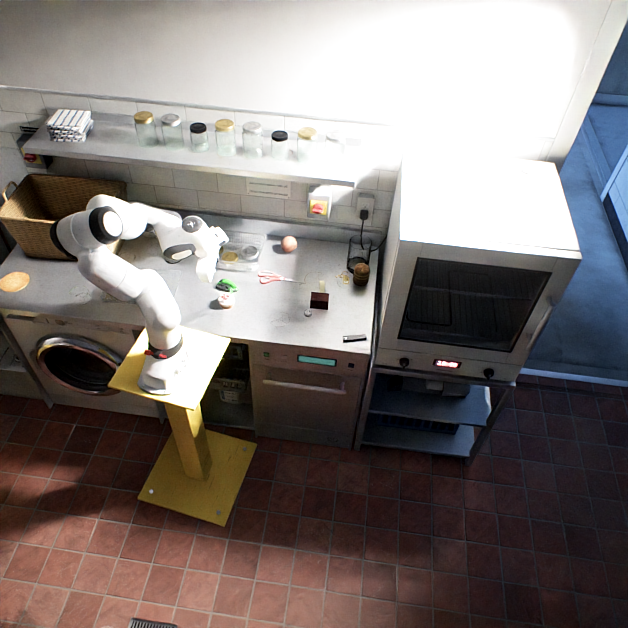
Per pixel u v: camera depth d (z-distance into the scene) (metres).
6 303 2.252
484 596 2.389
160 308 1.705
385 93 2.017
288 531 2.555
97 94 2.186
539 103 1.965
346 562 2.469
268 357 2.299
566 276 1.788
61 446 2.815
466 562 2.484
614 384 3.156
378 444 2.759
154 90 2.139
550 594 2.401
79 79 2.149
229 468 2.740
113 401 2.852
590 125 5.128
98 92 2.179
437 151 2.122
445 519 2.611
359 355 2.135
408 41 1.871
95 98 2.198
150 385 1.951
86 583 2.385
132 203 1.766
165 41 1.989
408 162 2.065
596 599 2.392
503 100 1.975
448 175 2.014
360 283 2.337
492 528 2.588
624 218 3.947
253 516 2.599
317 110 2.105
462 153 2.150
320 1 1.817
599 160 4.732
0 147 2.443
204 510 2.596
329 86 2.028
